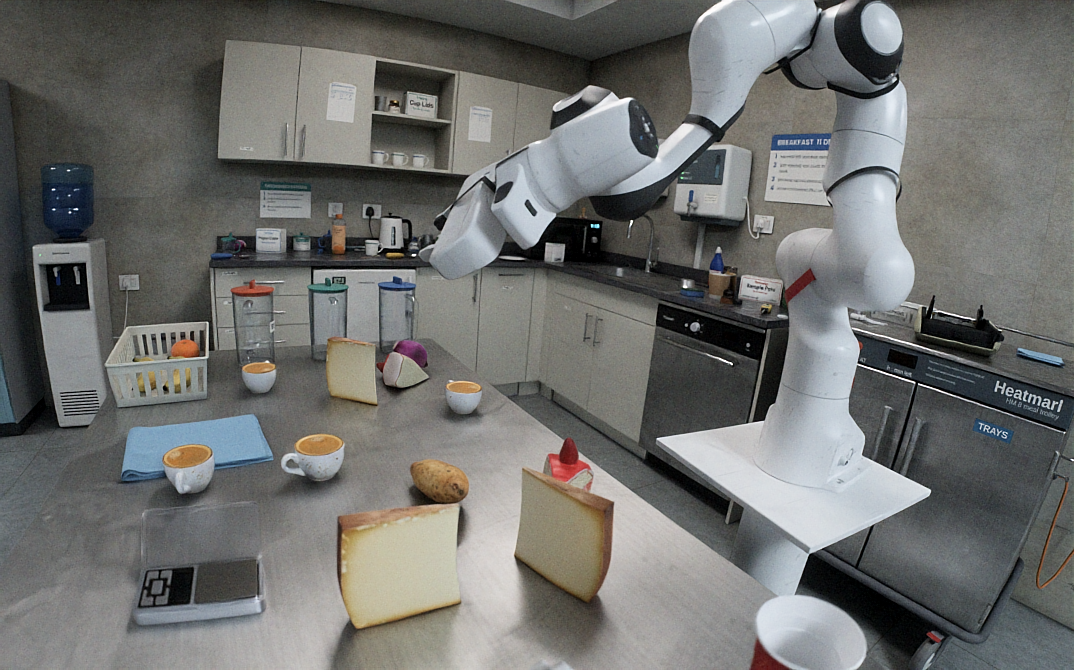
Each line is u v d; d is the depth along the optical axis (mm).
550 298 3176
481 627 420
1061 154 1322
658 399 2383
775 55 593
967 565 1133
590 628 430
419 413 870
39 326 2141
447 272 583
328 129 2522
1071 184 1308
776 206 2408
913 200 1828
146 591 357
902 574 1301
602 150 513
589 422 2998
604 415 2767
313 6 2538
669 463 2337
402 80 2926
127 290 2396
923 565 1246
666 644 414
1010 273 1522
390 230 2903
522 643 406
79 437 2022
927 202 1778
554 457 619
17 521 1372
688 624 440
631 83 3242
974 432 1141
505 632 417
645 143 516
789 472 731
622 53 3291
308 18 2546
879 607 1521
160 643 325
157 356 949
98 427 644
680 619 446
